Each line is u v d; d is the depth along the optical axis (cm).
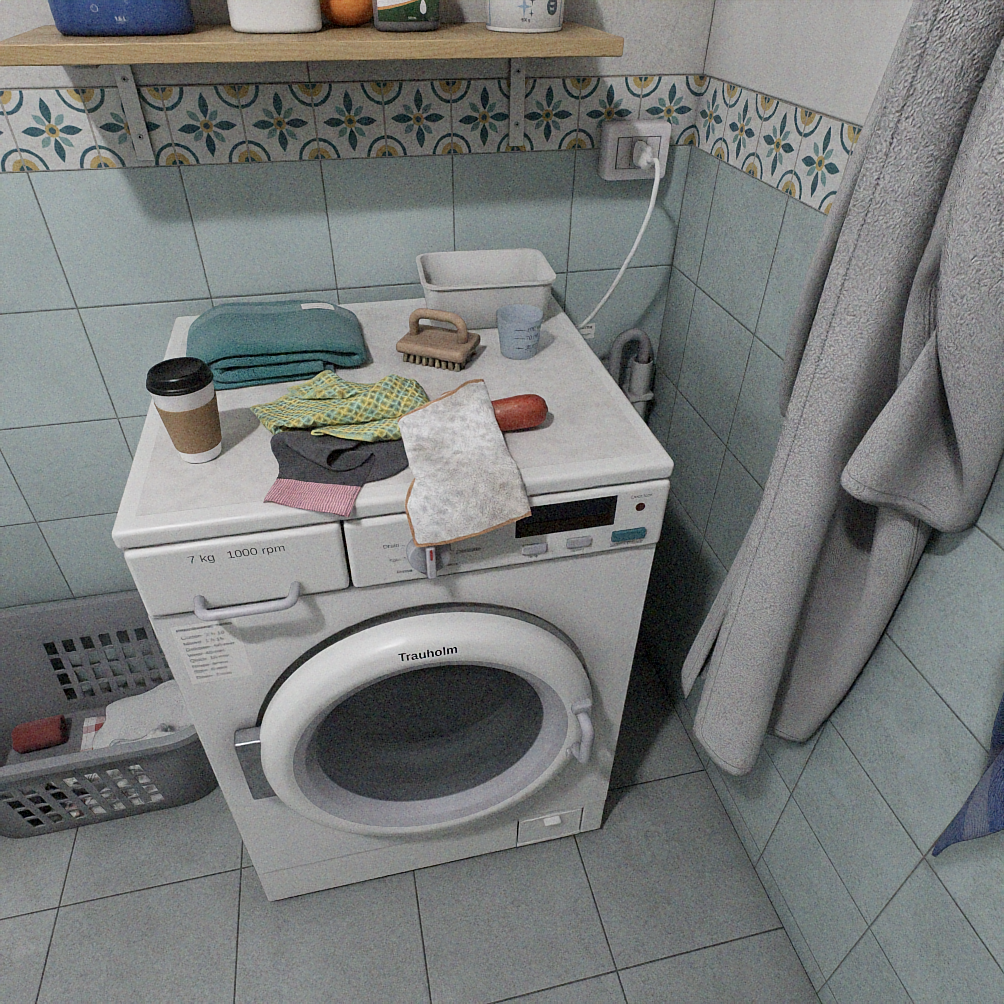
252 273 114.9
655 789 141.1
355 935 119.9
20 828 128.8
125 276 111.0
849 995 105.3
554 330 107.8
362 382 94.6
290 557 76.7
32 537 135.0
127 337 116.6
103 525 136.9
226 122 101.5
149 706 148.2
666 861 130.1
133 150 101.0
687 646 145.5
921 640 82.1
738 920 122.4
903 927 91.6
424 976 115.2
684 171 120.5
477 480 76.1
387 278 120.3
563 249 124.1
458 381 95.1
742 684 89.3
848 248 62.2
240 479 77.4
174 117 99.8
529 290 104.3
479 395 81.7
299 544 75.9
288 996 112.9
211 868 128.2
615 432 85.7
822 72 85.9
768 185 99.2
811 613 91.0
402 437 81.5
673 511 143.7
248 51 79.6
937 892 84.8
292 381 94.6
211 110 100.2
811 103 88.5
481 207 116.7
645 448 83.0
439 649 84.6
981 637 73.8
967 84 54.1
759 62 97.6
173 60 78.6
